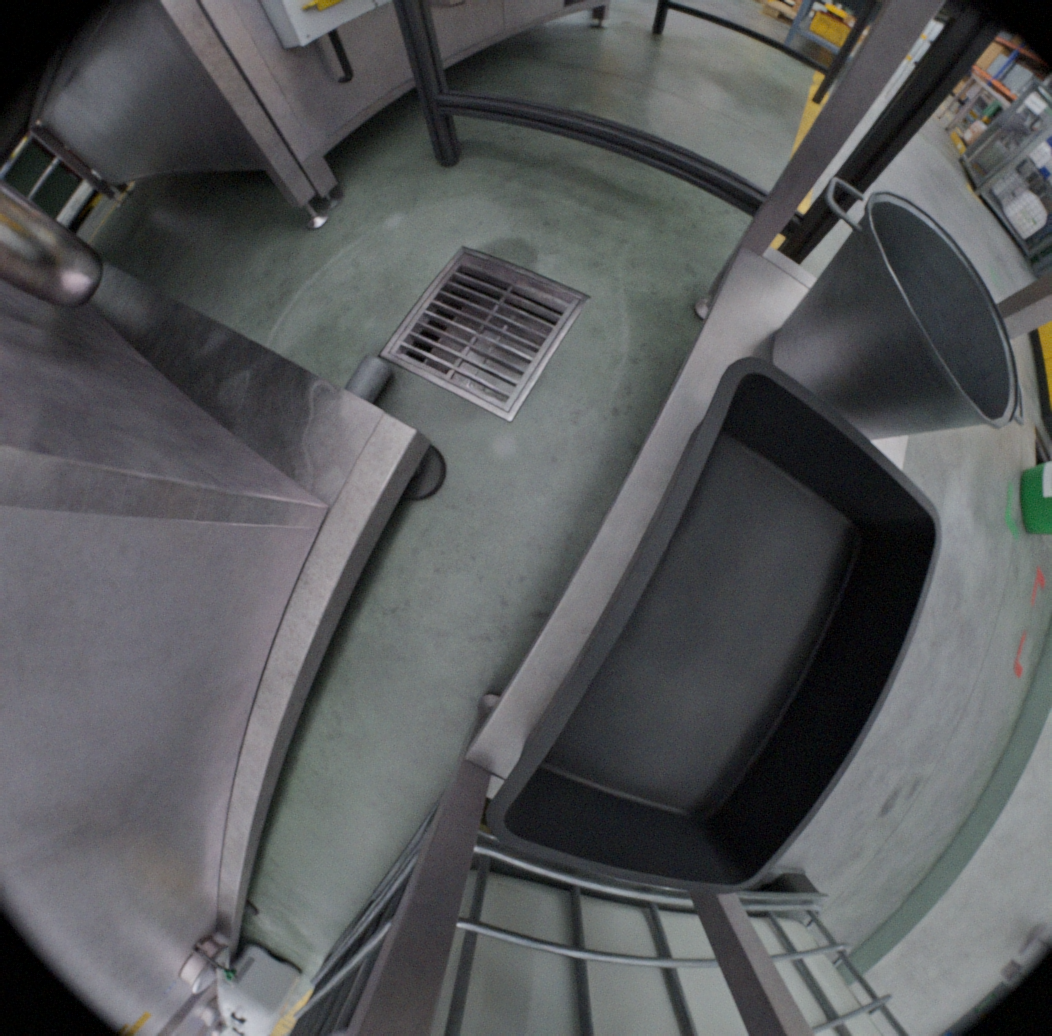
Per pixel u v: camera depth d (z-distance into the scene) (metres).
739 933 0.204
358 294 0.669
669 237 0.676
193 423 0.379
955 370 0.266
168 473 0.212
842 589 0.401
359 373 0.585
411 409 0.650
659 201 0.684
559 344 0.662
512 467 0.641
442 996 0.177
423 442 0.524
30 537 0.088
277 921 0.547
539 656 0.404
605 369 0.653
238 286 0.680
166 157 0.464
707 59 0.769
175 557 0.238
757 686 0.395
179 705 0.281
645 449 0.420
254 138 0.361
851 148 0.732
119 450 0.173
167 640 0.249
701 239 0.676
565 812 0.324
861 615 0.352
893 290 0.186
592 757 0.391
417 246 0.677
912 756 0.583
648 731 0.393
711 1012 0.170
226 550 0.307
